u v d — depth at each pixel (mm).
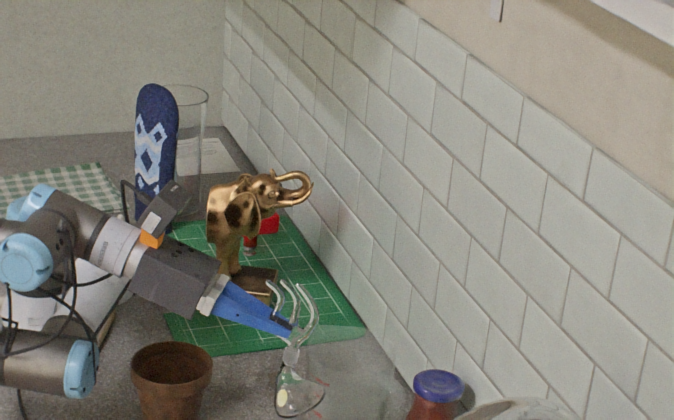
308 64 2069
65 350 1494
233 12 2487
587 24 1252
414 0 1656
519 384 1440
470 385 1567
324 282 2035
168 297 1418
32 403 1661
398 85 1709
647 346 1185
